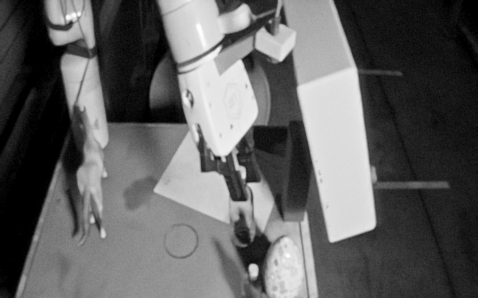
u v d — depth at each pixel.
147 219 0.966
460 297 1.943
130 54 3.166
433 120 2.809
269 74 3.059
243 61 1.654
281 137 1.161
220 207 0.997
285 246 0.764
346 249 2.120
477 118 2.849
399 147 2.620
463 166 2.531
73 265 0.876
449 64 3.280
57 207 0.974
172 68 1.629
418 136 2.695
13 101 2.773
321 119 0.645
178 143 1.130
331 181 0.709
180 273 0.880
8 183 1.879
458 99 2.981
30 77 2.802
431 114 2.850
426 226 2.224
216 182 1.046
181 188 1.029
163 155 1.100
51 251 0.895
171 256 0.906
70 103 1.019
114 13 1.835
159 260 0.898
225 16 0.544
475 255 2.102
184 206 0.995
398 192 2.377
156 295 0.845
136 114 2.443
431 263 2.071
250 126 0.637
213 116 0.553
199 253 0.914
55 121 2.402
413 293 1.961
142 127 1.167
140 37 3.324
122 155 1.094
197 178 1.052
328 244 2.137
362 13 3.733
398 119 2.797
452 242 2.156
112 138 1.133
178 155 1.101
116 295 0.839
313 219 2.237
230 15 0.536
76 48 0.952
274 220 0.979
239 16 0.529
